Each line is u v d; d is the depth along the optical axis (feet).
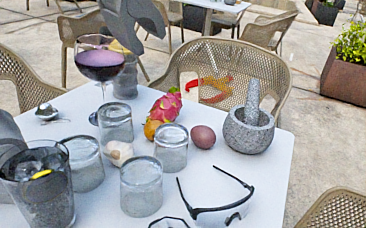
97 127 2.163
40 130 2.020
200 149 2.135
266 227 1.602
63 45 6.332
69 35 6.073
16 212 1.427
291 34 17.780
